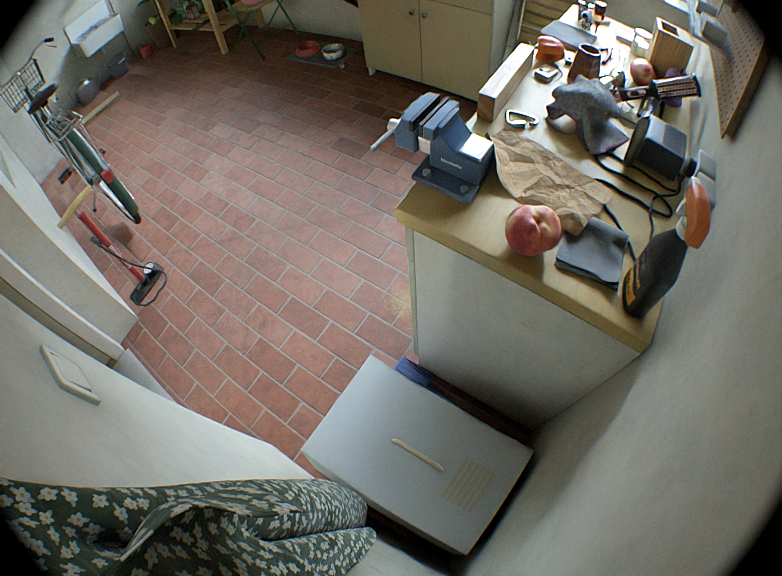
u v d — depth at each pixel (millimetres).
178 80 2701
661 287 516
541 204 733
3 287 939
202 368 1543
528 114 864
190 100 2500
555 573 397
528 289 699
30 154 2143
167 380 1524
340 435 1021
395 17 1874
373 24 1992
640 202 720
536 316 749
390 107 2199
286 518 343
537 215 635
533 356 886
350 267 1712
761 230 310
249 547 238
